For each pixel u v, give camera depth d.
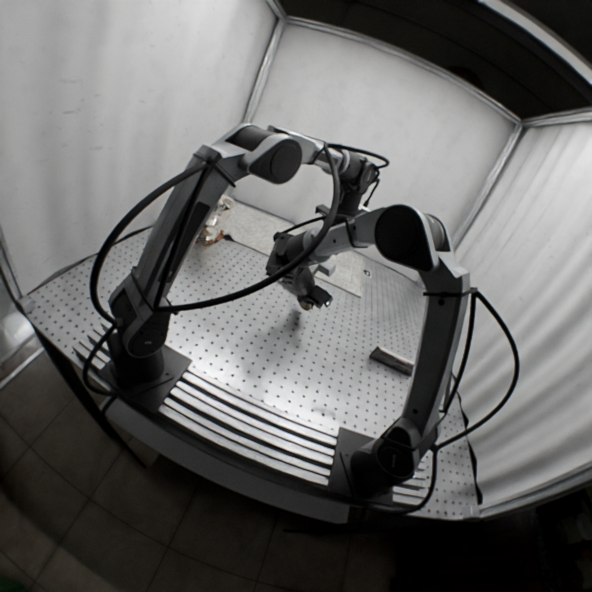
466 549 0.522
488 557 0.433
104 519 0.576
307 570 0.682
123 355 0.284
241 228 0.970
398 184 0.995
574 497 0.402
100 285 0.492
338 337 0.666
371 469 0.308
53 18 0.157
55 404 0.807
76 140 0.349
